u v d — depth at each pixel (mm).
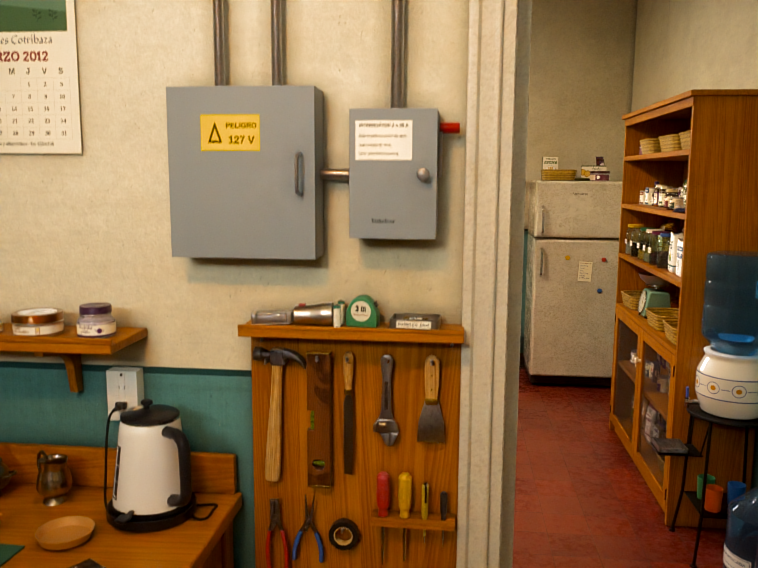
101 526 1464
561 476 3867
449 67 1457
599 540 3188
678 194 4084
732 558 2702
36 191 1593
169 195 1561
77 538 1370
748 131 3046
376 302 1488
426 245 1514
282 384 1575
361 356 1546
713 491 2997
